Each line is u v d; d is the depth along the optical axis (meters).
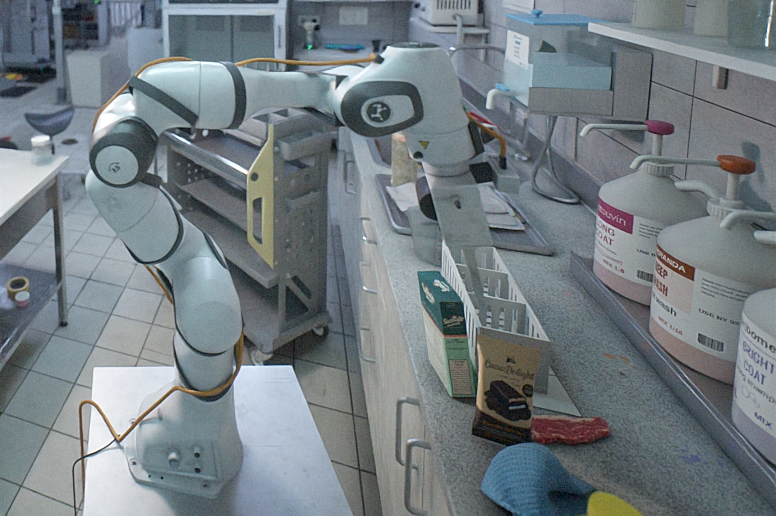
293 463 0.917
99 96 5.668
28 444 1.739
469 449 0.774
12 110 5.693
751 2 0.965
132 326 2.278
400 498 1.145
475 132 0.725
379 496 1.536
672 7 1.169
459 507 0.695
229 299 0.817
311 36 4.130
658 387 0.870
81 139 4.686
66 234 3.064
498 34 2.189
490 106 1.451
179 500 0.861
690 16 1.115
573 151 1.588
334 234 2.961
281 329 2.029
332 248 2.823
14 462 1.679
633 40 0.972
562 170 1.609
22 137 4.798
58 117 3.588
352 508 1.505
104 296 2.488
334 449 1.685
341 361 2.044
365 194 1.610
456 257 1.150
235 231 2.384
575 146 1.576
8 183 1.990
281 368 1.127
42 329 2.280
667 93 1.184
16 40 8.494
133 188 0.855
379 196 1.576
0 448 1.729
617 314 1.010
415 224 1.394
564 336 0.990
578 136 1.560
